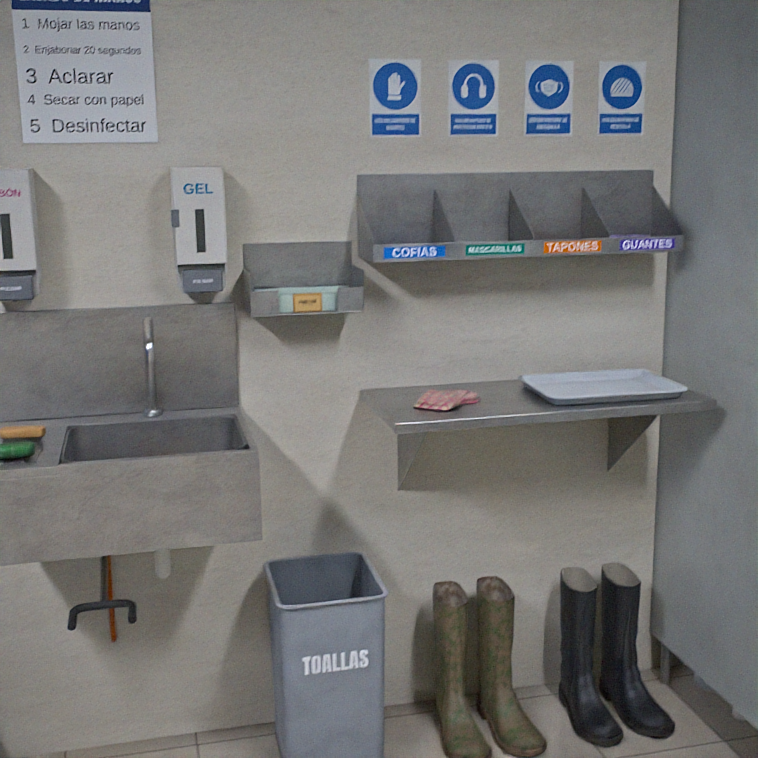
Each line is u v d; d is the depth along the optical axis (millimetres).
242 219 2434
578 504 2807
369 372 2587
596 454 2789
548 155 2584
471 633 2809
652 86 2613
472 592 2784
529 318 2661
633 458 2819
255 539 2162
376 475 2648
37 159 2299
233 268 2453
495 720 2624
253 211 2437
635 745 2588
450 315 2608
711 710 2747
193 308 2437
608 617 2753
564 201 2616
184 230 2305
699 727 2666
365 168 2480
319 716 2386
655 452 2832
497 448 2715
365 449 2626
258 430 2549
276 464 2578
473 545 2756
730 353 2452
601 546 2851
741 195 2368
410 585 2735
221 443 2429
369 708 2413
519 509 2767
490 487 2733
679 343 2682
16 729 2556
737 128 2367
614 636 2739
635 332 2742
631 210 2665
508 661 2644
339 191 2476
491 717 2660
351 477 2633
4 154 2281
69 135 2302
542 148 2576
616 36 2563
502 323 2646
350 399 2589
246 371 2511
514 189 2577
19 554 2049
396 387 2605
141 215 2377
